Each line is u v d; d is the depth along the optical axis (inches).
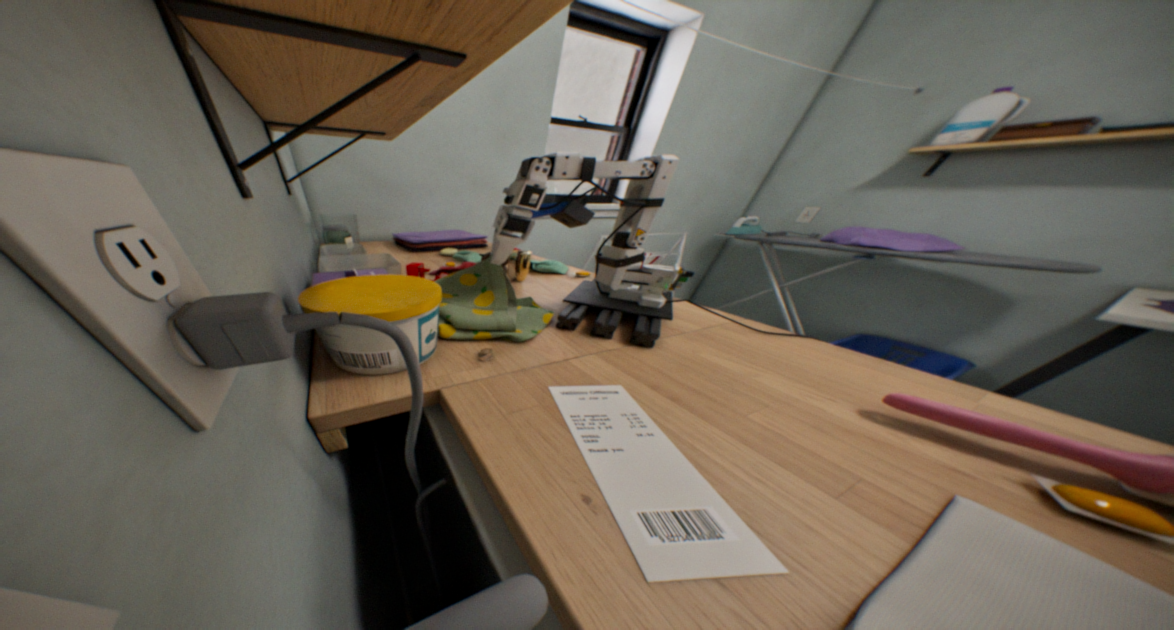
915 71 53.43
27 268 2.54
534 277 28.33
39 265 2.55
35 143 3.00
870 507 7.51
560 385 12.13
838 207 65.40
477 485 9.73
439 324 15.79
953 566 6.22
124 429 3.11
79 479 2.55
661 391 11.88
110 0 5.12
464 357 14.08
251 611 4.39
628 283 18.87
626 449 9.07
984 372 54.62
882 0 54.61
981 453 9.22
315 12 7.64
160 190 5.06
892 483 8.17
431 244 39.29
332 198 42.03
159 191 5.02
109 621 2.30
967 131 47.94
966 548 6.54
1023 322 50.28
